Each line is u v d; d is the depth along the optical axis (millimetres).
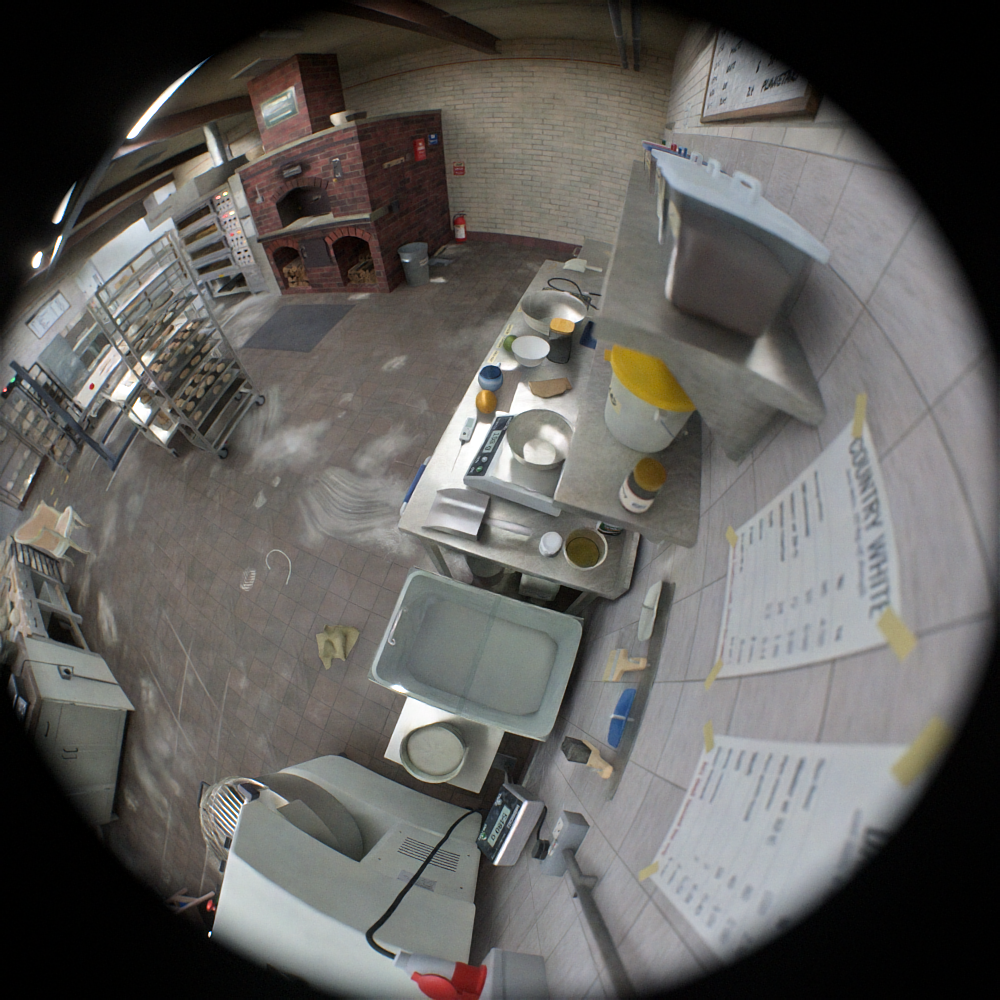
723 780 225
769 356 285
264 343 3042
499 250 3724
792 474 319
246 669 1628
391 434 2373
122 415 2879
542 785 932
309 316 3193
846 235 158
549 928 260
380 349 2817
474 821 1117
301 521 2084
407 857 672
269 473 2264
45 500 2314
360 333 2956
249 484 2228
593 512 615
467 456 1212
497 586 1887
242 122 1921
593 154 2373
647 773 391
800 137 160
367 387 2601
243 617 1781
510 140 2463
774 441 376
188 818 974
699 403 429
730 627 370
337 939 227
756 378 272
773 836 111
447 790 1371
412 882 422
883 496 154
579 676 1171
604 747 619
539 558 1043
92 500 2242
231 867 282
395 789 1215
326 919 258
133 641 1590
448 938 304
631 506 582
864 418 185
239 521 2090
